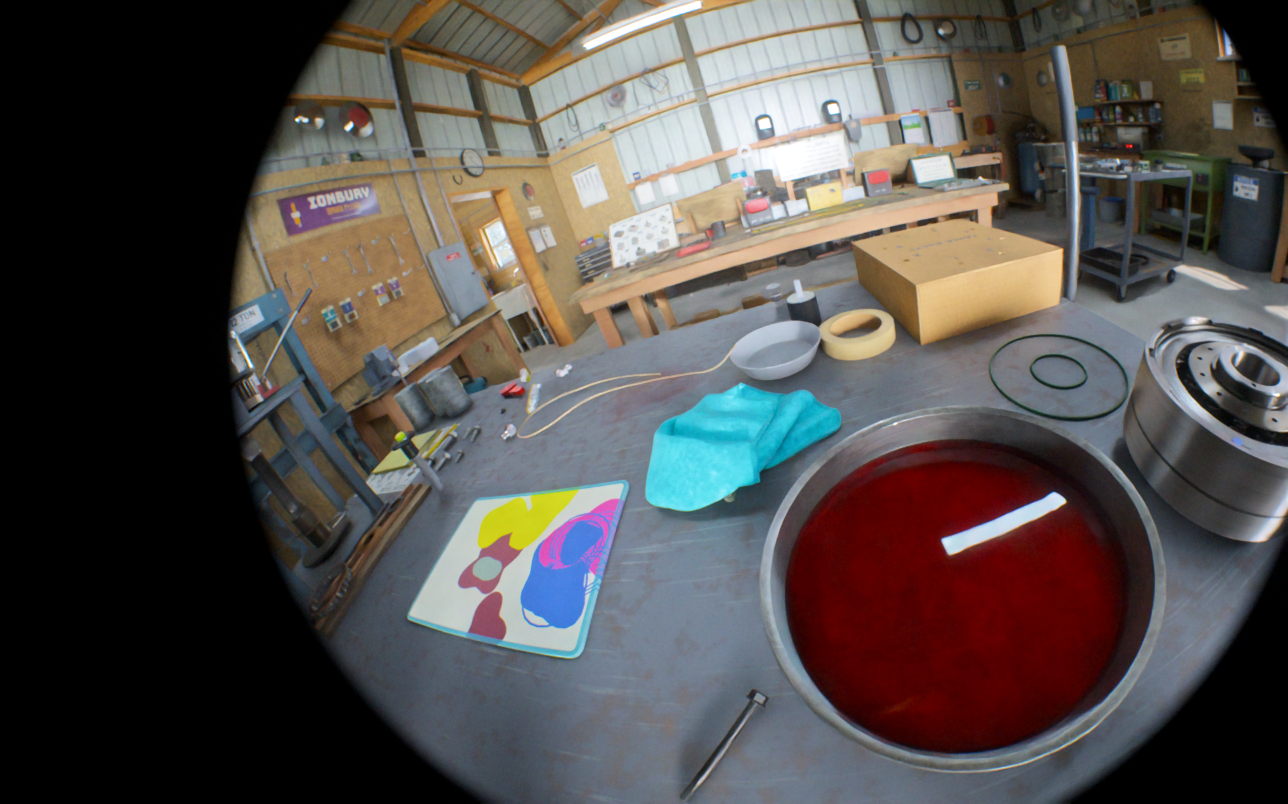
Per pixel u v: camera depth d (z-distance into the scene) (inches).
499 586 9.11
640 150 164.28
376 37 46.36
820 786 3.67
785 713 5.28
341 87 40.95
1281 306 36.81
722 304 142.76
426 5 47.55
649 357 25.01
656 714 5.48
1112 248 80.83
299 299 35.44
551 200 156.52
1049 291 16.21
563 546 10.69
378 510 13.88
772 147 169.62
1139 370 7.17
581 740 4.71
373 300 56.89
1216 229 70.09
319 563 9.26
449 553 10.66
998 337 15.72
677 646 7.18
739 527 10.52
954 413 9.94
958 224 23.79
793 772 4.03
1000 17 131.45
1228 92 44.31
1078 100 119.26
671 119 158.70
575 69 139.30
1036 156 150.82
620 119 155.60
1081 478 7.17
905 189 76.03
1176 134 75.22
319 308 40.78
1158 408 5.77
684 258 62.76
